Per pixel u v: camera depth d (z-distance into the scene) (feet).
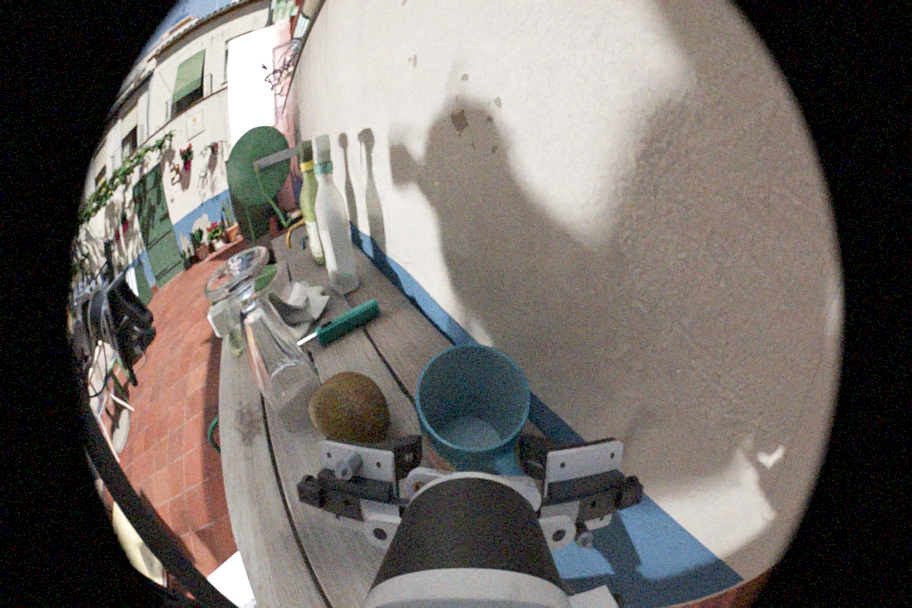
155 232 5.844
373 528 0.252
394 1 0.562
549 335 0.699
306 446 0.758
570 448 0.345
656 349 0.432
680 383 0.392
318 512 0.593
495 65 0.471
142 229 4.814
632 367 0.499
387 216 1.303
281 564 0.424
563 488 0.301
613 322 0.513
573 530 0.236
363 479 0.336
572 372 0.669
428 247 1.070
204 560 1.152
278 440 0.751
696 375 0.352
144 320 0.321
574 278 0.566
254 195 3.173
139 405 2.344
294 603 0.339
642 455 0.520
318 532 0.544
